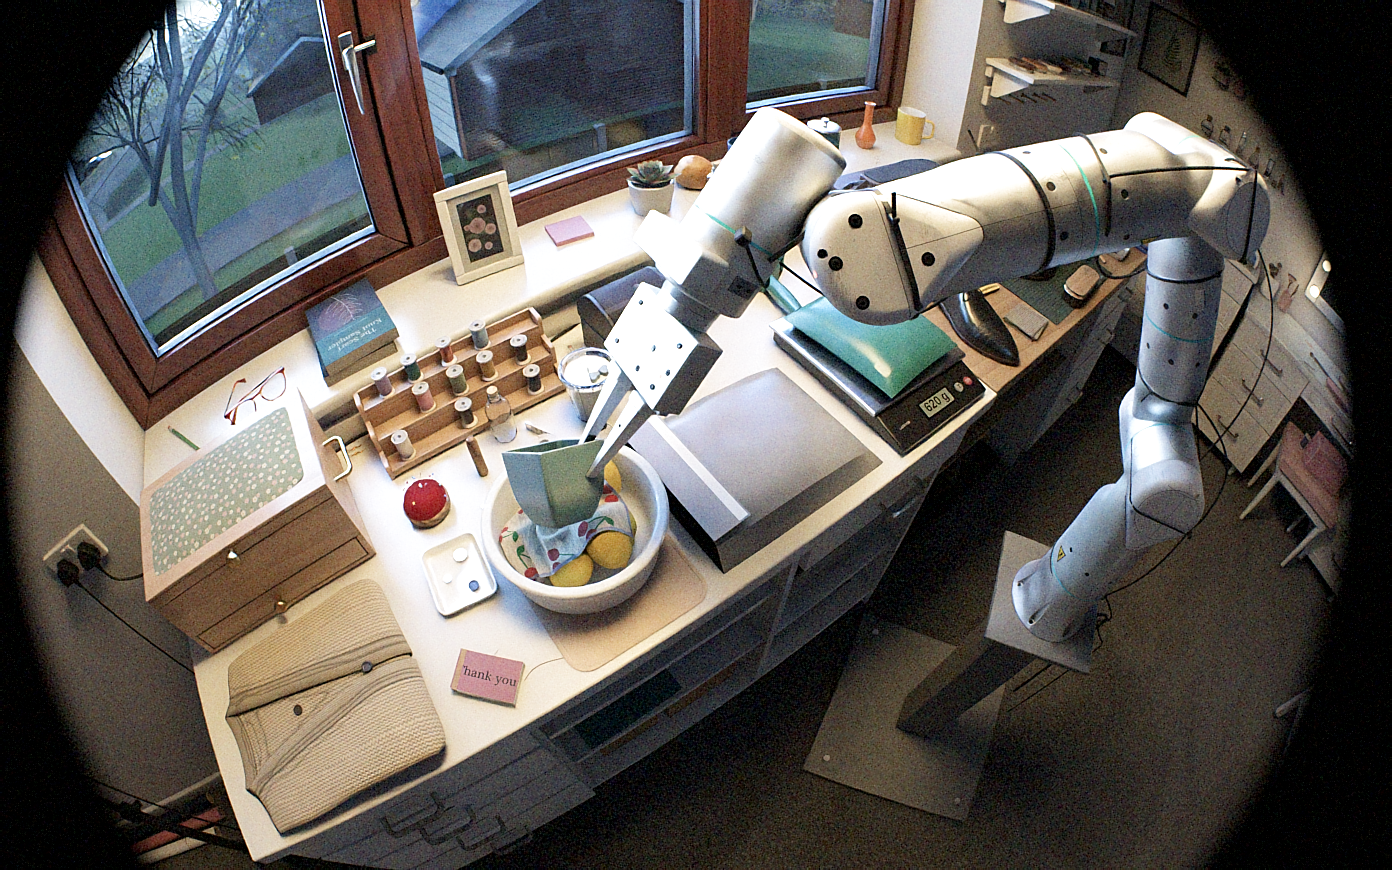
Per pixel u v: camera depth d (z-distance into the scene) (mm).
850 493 878
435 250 1065
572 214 1173
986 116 1451
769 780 1413
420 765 630
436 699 686
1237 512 1841
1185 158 334
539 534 747
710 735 1496
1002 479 1991
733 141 1198
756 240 518
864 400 931
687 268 507
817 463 849
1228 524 1807
